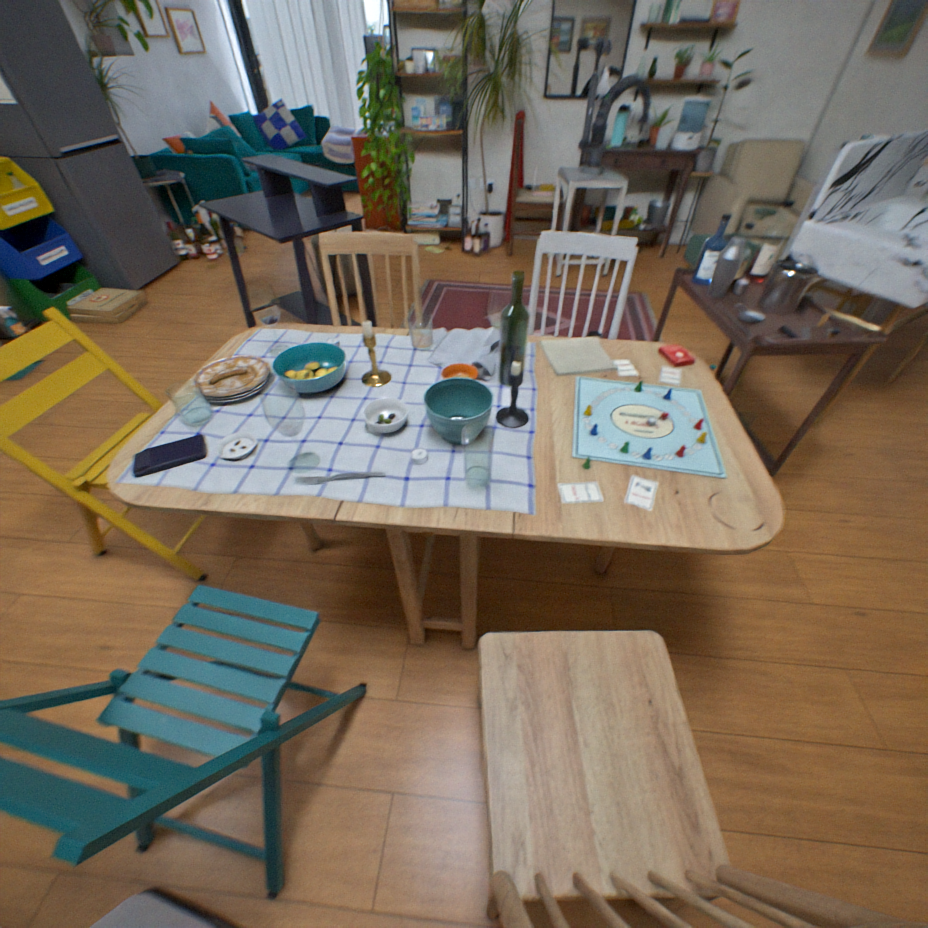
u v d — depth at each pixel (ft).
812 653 4.647
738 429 3.540
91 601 5.019
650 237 13.681
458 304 10.553
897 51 9.085
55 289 10.239
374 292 6.005
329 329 4.685
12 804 1.667
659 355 4.349
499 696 2.955
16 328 8.801
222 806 3.698
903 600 5.091
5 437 3.958
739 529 2.821
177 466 3.193
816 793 3.787
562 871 2.339
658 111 11.548
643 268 12.300
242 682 3.017
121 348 9.024
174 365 8.577
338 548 5.556
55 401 4.337
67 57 8.772
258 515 2.901
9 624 4.819
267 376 3.827
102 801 1.785
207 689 4.355
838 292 7.400
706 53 10.716
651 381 4.020
